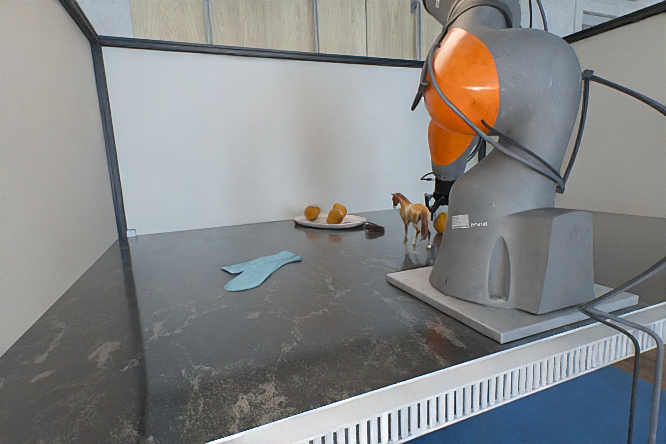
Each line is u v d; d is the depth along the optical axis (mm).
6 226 566
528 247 542
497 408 1291
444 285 628
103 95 1331
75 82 1044
